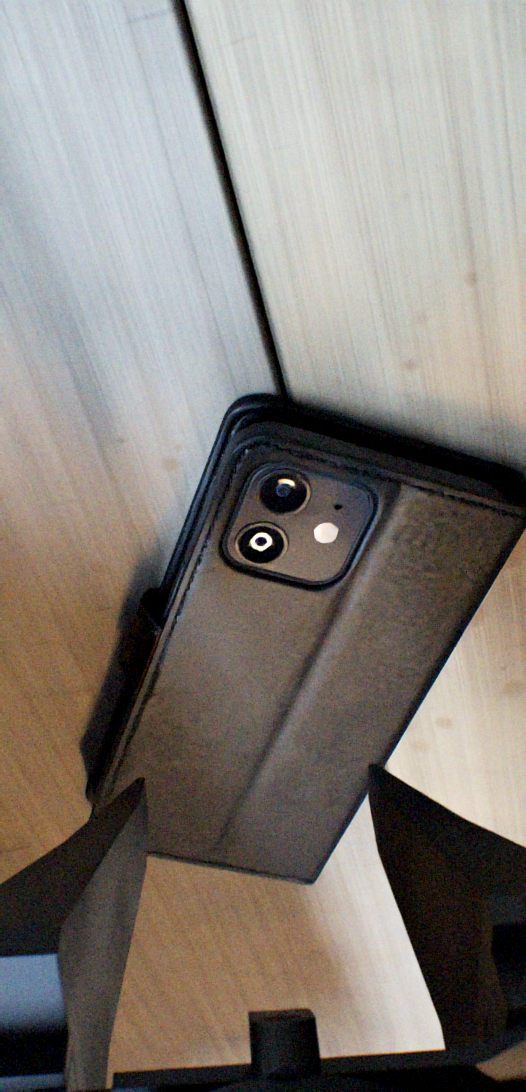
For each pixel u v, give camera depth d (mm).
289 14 215
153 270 246
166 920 396
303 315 254
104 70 220
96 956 197
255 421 265
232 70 221
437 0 214
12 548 293
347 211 239
